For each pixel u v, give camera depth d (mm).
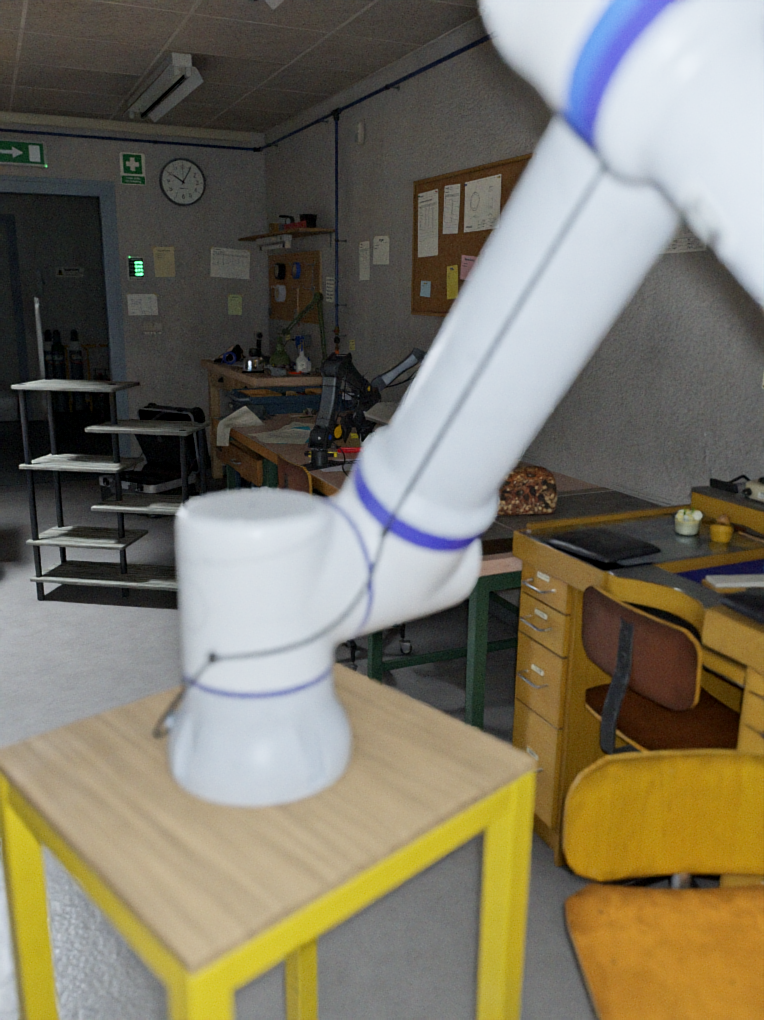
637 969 1177
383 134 4481
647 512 2319
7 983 1804
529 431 815
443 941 1934
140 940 721
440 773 912
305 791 864
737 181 432
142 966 1853
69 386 3731
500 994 995
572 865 1278
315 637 793
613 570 1863
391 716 1033
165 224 6144
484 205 3628
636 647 1732
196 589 834
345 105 4730
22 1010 1015
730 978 1177
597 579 1879
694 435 2670
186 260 6260
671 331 2720
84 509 5638
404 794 874
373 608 908
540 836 2301
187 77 4190
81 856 785
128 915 731
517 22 512
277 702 849
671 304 2709
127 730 994
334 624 796
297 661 850
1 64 4393
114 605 3948
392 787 886
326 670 891
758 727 1523
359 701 1070
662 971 1180
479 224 3678
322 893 743
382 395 4794
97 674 3244
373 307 4797
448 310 3997
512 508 2425
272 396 4703
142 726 1003
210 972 669
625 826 1289
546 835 2273
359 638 3605
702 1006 1127
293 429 4040
